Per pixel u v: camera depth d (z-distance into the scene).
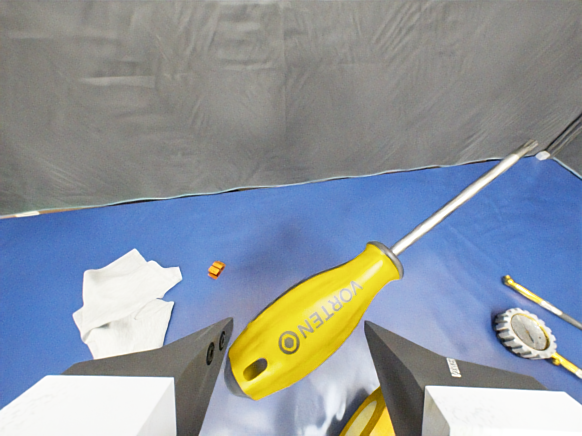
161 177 0.544
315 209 0.578
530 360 0.383
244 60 0.395
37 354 0.382
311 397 0.349
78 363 0.078
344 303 0.111
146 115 0.437
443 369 0.077
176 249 0.504
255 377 0.104
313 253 0.501
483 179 0.140
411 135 0.582
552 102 0.578
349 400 0.348
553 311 0.423
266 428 0.328
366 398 0.349
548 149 0.697
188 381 0.078
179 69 0.389
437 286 0.458
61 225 0.541
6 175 0.484
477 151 0.668
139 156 0.493
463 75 0.485
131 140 0.465
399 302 0.438
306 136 0.527
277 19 0.359
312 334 0.106
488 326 0.414
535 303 0.440
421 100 0.514
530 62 0.487
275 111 0.468
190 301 0.435
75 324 0.410
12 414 0.059
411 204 0.591
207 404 0.095
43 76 0.370
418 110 0.531
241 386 0.104
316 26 0.377
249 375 0.109
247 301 0.436
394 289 0.453
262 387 0.105
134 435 0.054
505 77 0.500
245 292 0.447
